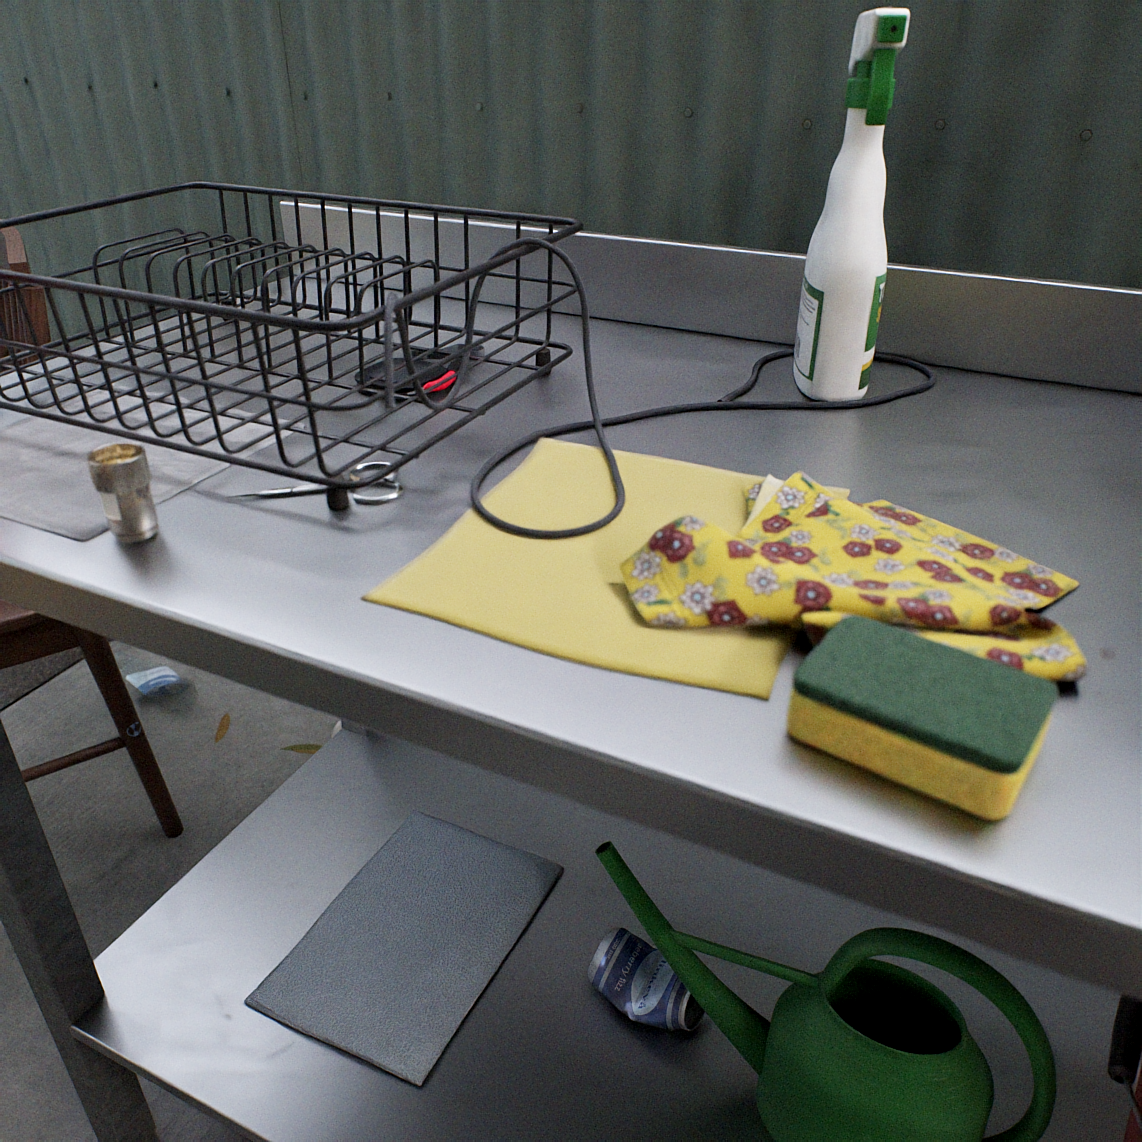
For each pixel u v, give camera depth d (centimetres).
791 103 116.6
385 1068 94.0
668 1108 91.1
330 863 116.6
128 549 57.5
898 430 72.8
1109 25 100.8
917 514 60.7
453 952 104.7
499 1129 89.4
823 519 57.6
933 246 117.1
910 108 110.8
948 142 111.7
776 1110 86.4
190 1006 100.2
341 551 57.3
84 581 54.4
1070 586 53.4
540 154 133.4
